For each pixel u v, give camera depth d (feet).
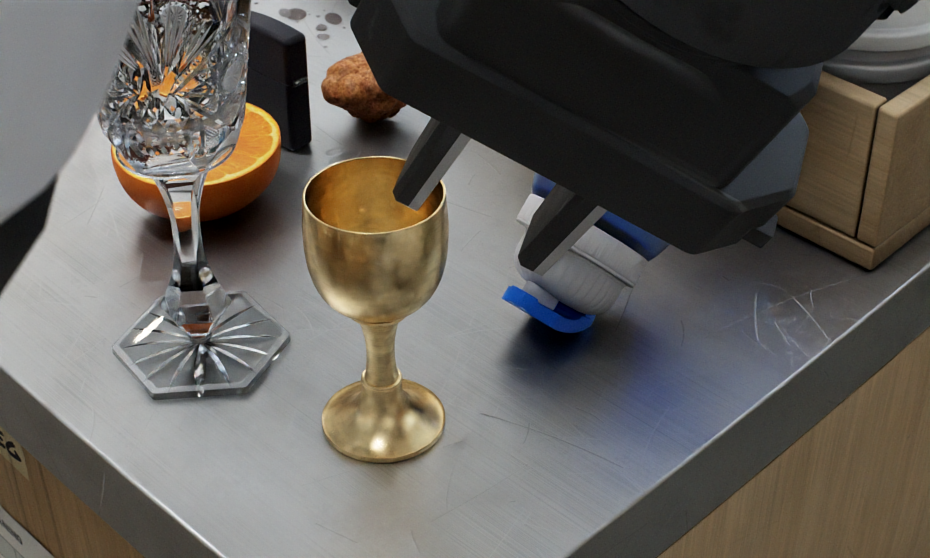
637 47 1.140
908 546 2.562
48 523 2.212
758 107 1.153
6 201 0.484
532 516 1.671
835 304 1.980
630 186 1.255
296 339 1.917
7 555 2.439
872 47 1.966
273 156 2.081
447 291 1.998
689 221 1.267
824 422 2.006
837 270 2.041
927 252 2.077
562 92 1.205
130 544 1.806
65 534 2.176
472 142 2.296
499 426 1.789
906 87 2.013
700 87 1.154
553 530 1.654
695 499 1.805
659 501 1.734
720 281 2.019
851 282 2.019
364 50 1.263
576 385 1.849
